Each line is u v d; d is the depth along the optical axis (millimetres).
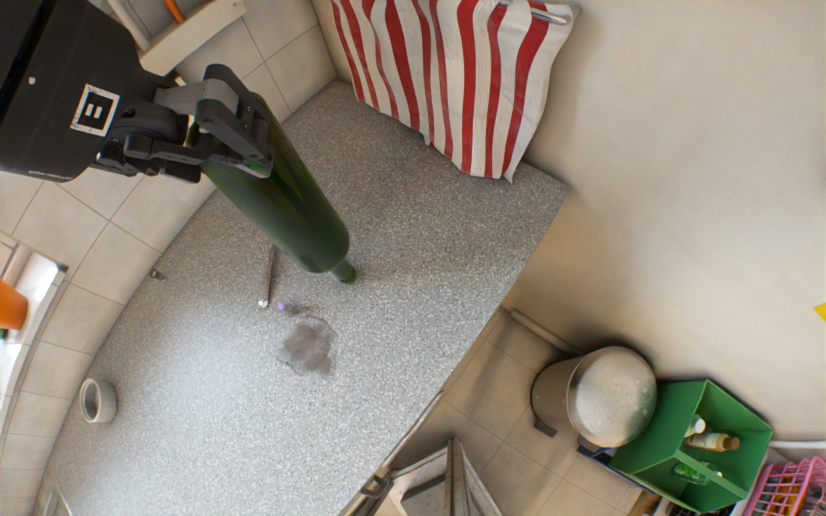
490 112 433
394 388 423
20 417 297
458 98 406
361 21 415
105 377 454
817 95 140
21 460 288
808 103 155
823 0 74
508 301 1245
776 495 443
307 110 658
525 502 1035
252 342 464
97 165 134
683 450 781
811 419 391
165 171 174
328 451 394
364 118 626
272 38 502
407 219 523
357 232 522
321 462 388
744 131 242
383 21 376
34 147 56
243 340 467
